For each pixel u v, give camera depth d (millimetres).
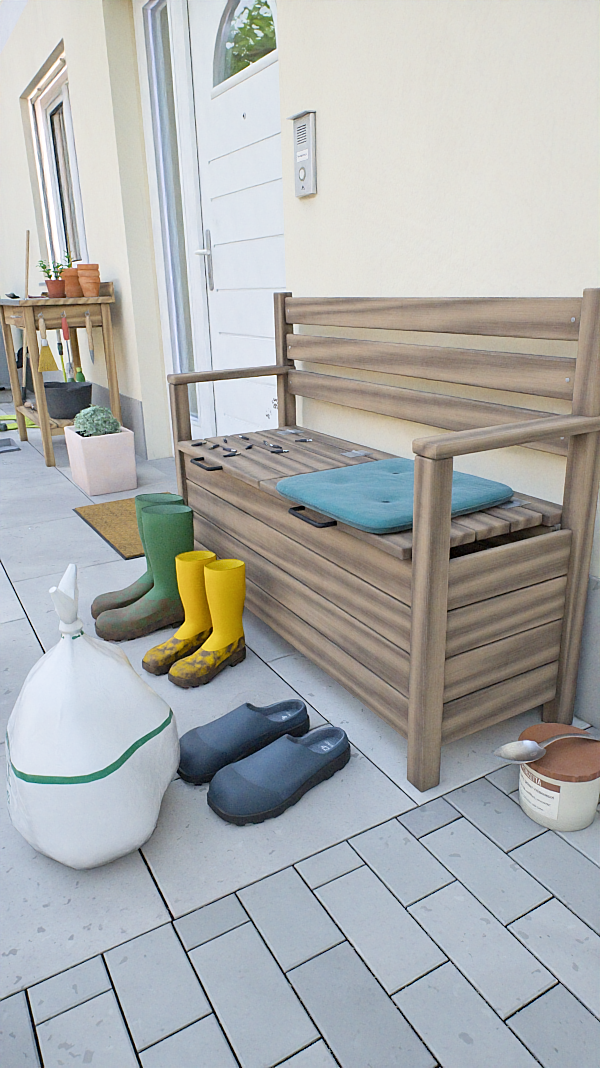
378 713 1390
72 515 2947
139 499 1986
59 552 2533
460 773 1337
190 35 2853
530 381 1360
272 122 2438
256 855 1157
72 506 3071
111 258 3762
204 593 1736
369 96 1719
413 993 925
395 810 1246
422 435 1784
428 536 1126
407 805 1257
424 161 1597
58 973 973
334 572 1438
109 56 3250
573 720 1485
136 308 3615
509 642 1315
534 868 1116
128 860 1156
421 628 1188
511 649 1324
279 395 2226
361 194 1817
